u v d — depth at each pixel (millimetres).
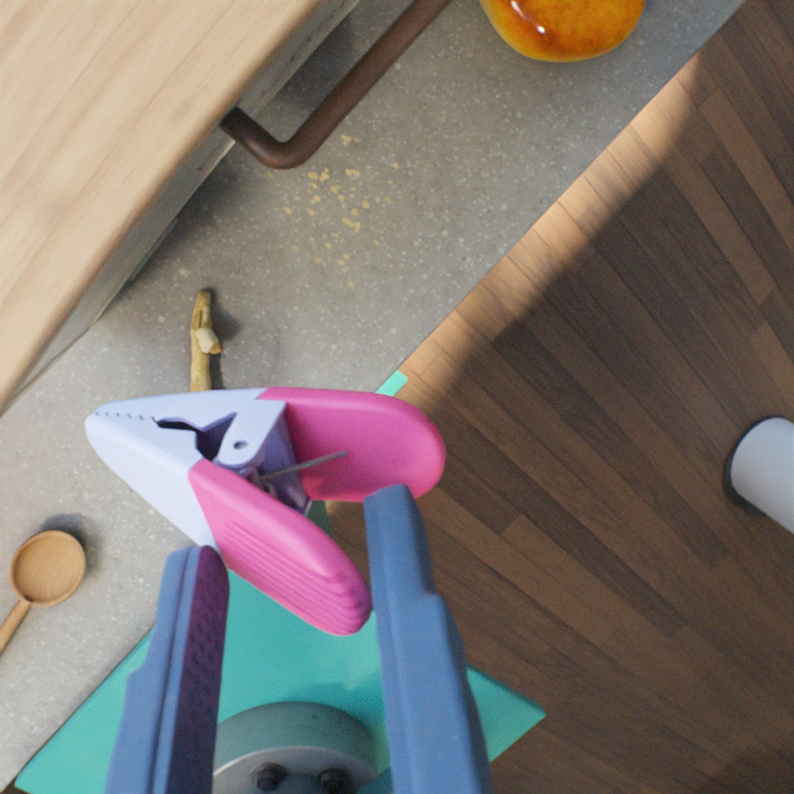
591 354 1475
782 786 2412
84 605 420
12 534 392
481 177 376
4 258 158
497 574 1637
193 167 246
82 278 165
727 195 1408
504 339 1418
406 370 1398
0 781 460
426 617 115
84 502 395
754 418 1644
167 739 110
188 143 159
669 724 2036
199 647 133
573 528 1636
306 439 167
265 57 157
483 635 1702
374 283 385
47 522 394
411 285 390
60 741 433
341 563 126
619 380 1514
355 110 349
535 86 363
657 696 1963
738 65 1305
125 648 438
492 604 1669
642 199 1371
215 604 146
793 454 1480
